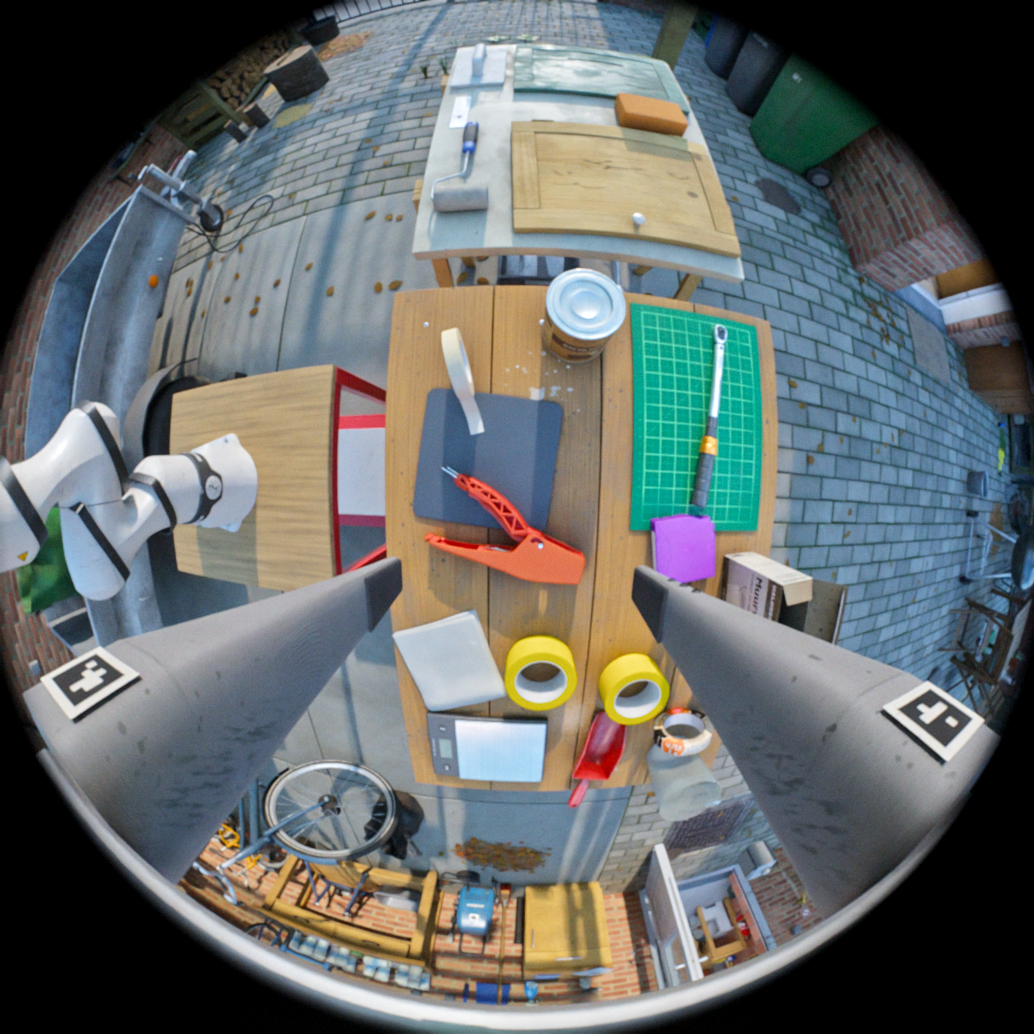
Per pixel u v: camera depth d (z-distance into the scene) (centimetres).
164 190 77.4
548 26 92.9
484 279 129.2
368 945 94.8
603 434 54.3
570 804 58.8
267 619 5.3
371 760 159.8
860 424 131.0
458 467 55.1
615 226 53.6
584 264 127.5
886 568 139.3
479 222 56.0
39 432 66.6
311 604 6.6
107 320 59.7
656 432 53.7
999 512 126.1
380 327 132.9
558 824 163.4
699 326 51.1
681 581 54.6
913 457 130.2
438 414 54.1
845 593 34.1
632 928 137.7
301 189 122.3
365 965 82.0
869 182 68.9
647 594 10.3
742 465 53.8
